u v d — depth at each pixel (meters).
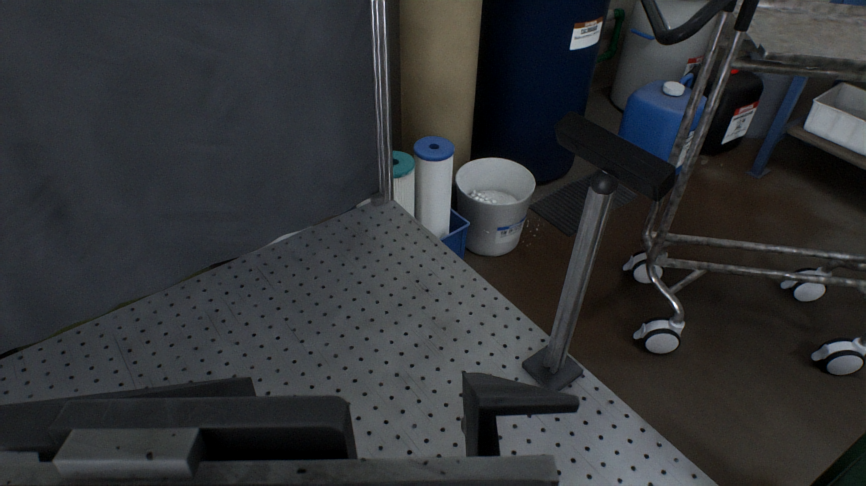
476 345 0.798
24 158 0.646
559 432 0.700
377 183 1.031
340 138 0.918
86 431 0.096
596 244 0.604
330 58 0.824
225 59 0.729
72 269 0.756
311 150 0.900
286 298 0.855
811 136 2.226
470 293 0.872
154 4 0.640
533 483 0.090
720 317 1.787
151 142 0.733
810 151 2.549
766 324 1.769
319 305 0.847
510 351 0.791
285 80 0.799
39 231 0.702
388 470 0.093
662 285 1.593
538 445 0.686
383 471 0.093
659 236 1.518
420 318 0.832
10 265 0.705
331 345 0.792
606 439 0.694
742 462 1.423
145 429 0.096
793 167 2.446
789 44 1.142
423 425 0.703
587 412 0.721
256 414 0.098
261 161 0.853
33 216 0.687
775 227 2.132
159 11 0.647
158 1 0.641
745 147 2.558
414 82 1.814
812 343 1.716
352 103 0.899
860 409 1.544
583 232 0.595
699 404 1.548
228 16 0.704
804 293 1.811
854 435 1.484
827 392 1.584
